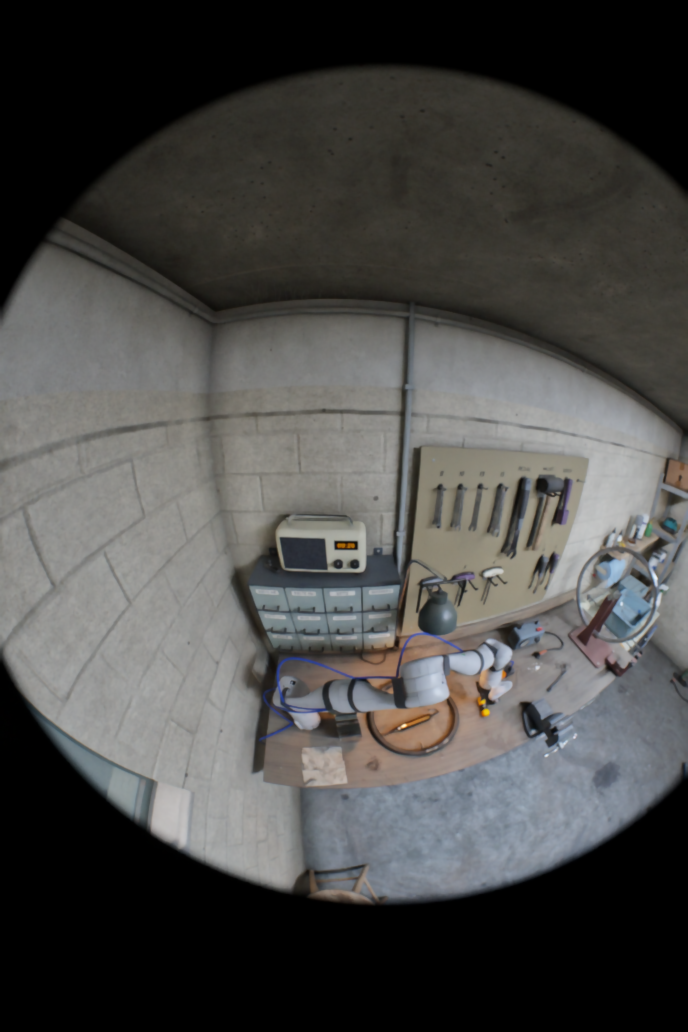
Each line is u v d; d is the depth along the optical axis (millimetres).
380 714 619
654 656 890
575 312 377
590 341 500
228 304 449
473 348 627
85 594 128
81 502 152
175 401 396
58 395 86
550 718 425
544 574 950
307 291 468
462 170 98
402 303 558
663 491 1153
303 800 439
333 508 712
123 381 221
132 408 260
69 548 117
